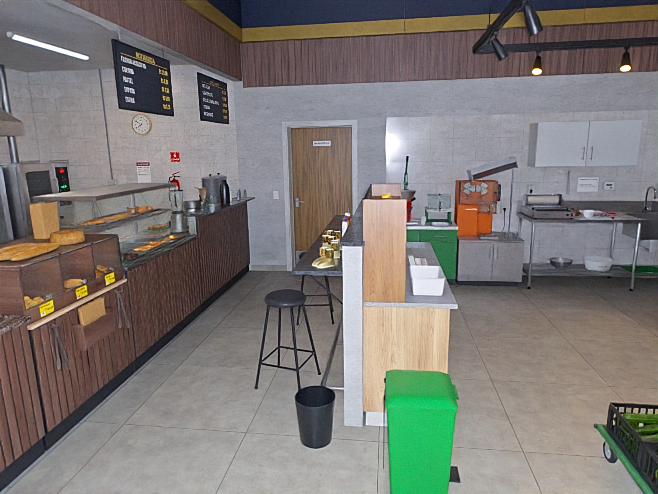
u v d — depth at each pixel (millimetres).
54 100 6803
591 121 5574
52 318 2811
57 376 2859
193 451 2784
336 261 3042
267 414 3157
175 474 2588
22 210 5774
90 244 3192
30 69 6554
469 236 6033
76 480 2556
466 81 5970
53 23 4262
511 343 4208
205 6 4965
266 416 3133
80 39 4882
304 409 2717
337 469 2603
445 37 5882
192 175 6752
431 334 2820
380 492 2423
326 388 2918
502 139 6057
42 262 2918
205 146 6633
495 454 2703
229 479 2541
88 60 5998
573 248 6223
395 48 5989
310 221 6872
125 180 6914
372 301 2828
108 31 4582
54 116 6856
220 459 2707
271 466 2638
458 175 6230
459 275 5895
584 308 5062
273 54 6217
